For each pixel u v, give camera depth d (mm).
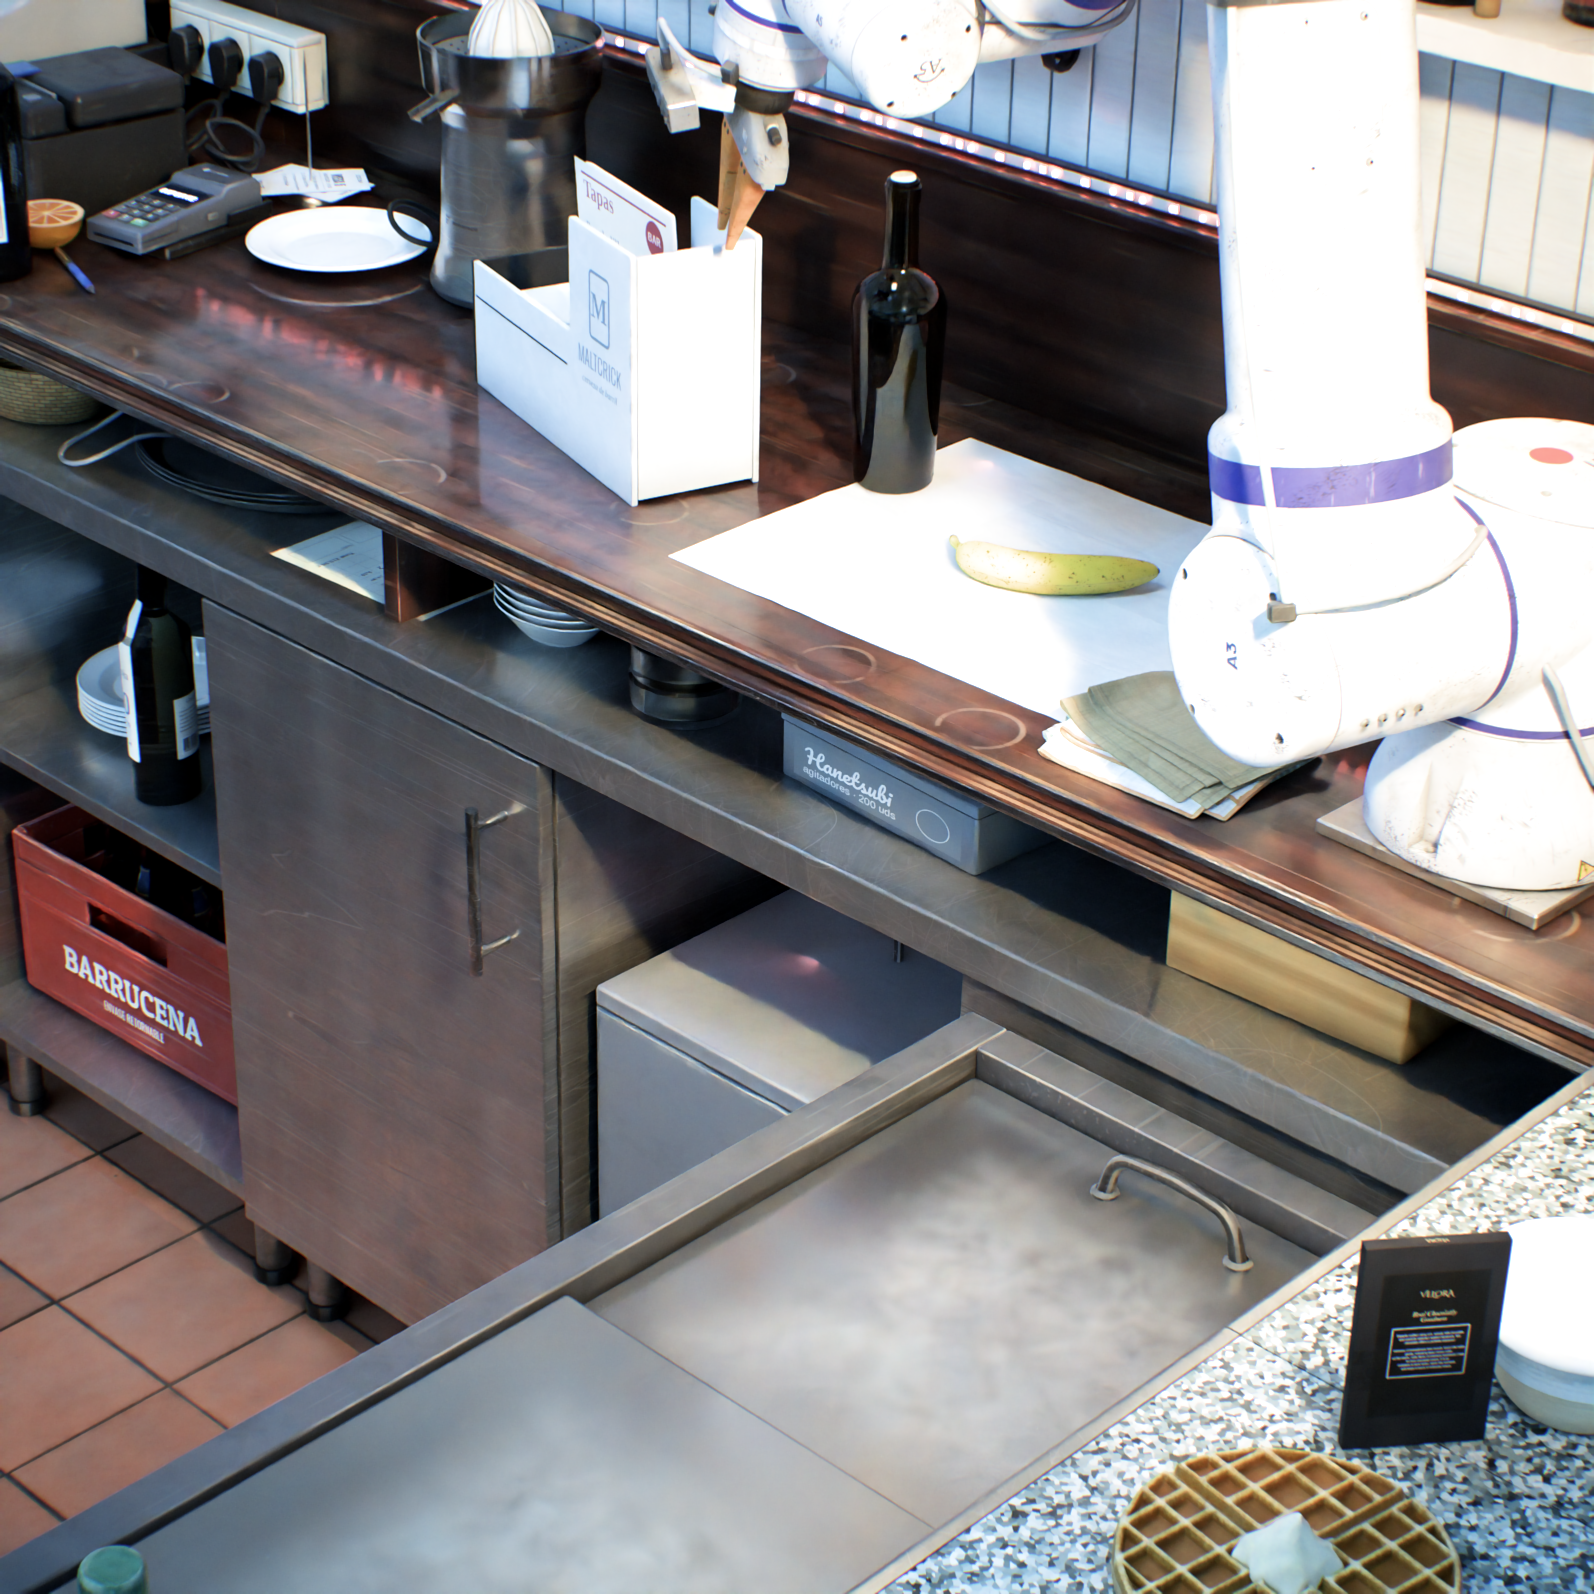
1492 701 2276
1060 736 2534
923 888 2662
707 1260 2355
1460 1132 2374
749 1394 2226
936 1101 2536
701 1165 2417
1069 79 2994
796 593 2770
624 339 2862
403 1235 3341
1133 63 2939
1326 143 2092
